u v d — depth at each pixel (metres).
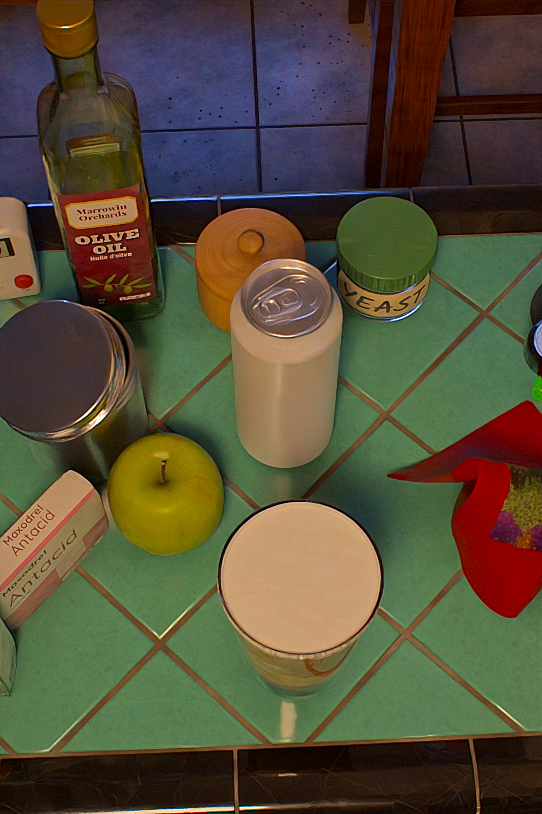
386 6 1.723
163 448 0.805
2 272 0.899
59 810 0.764
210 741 0.788
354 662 0.811
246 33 2.255
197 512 0.794
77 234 0.815
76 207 0.789
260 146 2.142
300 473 0.870
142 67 2.220
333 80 2.206
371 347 0.914
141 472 0.800
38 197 2.095
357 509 0.858
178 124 2.163
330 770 0.774
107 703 0.800
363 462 0.874
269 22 2.267
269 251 0.890
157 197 0.970
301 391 0.768
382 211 0.894
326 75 2.211
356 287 0.896
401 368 0.907
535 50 2.236
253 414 0.808
